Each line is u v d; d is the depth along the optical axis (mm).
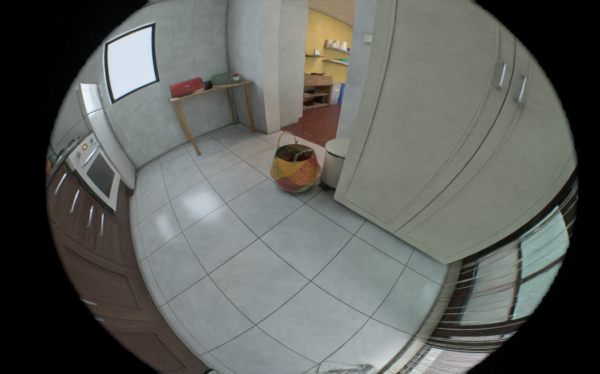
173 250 664
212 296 521
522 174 181
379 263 733
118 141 810
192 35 674
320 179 1208
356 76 734
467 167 347
